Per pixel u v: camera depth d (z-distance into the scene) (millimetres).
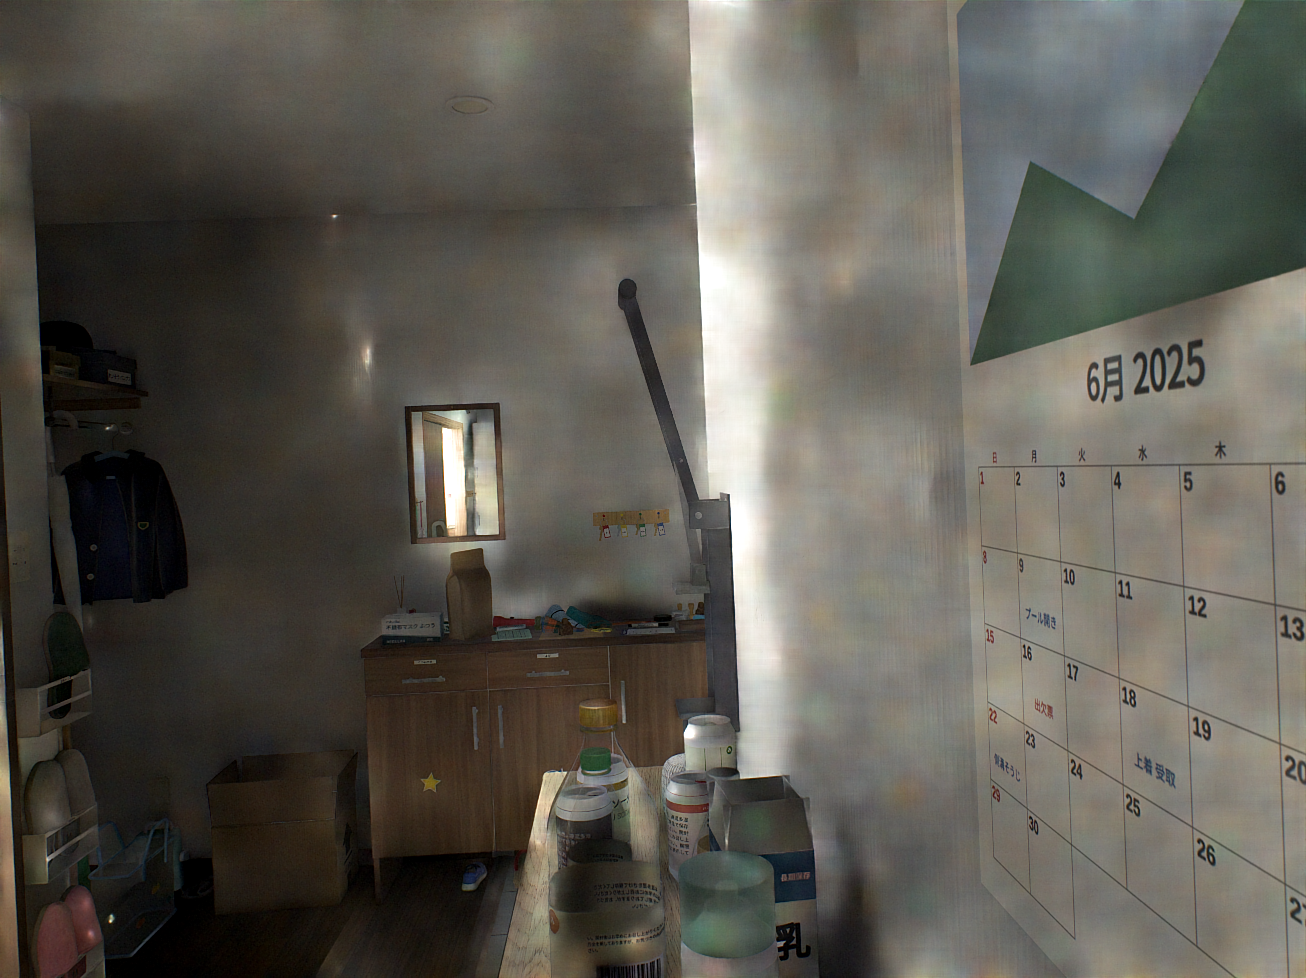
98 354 3193
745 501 1255
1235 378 250
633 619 3494
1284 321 231
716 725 1205
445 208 3436
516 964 967
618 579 3520
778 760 1077
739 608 1364
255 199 3231
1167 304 279
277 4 1928
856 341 663
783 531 982
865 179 623
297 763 3431
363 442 3475
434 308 3482
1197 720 273
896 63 549
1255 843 250
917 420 539
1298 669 232
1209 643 266
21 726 2210
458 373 3488
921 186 515
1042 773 376
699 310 3525
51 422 2957
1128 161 297
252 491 3460
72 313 3427
